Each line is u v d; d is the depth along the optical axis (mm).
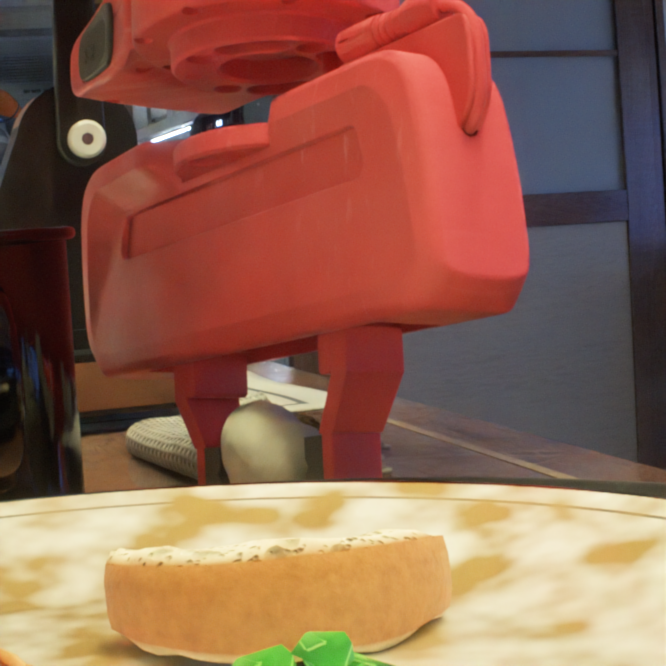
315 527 325
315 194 420
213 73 477
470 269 382
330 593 248
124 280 515
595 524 299
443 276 378
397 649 256
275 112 438
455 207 382
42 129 713
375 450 434
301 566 248
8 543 324
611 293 3715
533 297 3647
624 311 3730
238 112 4746
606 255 3704
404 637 260
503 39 3628
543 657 246
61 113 704
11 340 422
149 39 470
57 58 702
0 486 444
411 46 408
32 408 457
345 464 427
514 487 325
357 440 430
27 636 277
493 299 390
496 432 632
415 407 729
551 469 535
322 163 422
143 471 588
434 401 3582
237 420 450
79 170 720
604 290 3708
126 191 505
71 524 333
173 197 489
